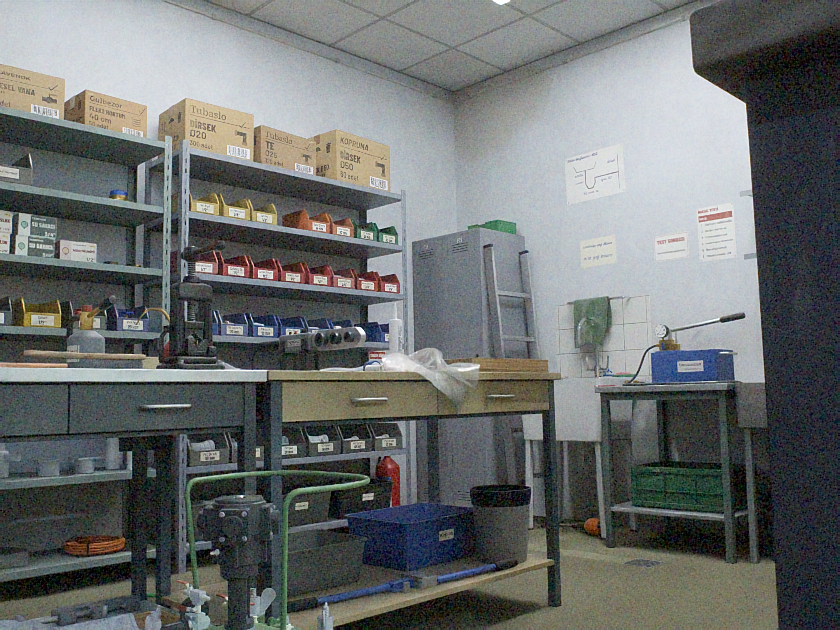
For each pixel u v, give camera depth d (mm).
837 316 225
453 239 5035
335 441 4213
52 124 3295
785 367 235
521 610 2821
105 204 3427
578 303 4786
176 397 1878
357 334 2402
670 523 4361
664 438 4367
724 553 3698
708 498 3679
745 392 3508
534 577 3325
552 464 2907
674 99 4495
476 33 4805
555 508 2897
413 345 5232
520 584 3208
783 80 240
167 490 2477
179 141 3741
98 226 3793
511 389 2776
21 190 3179
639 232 4607
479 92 5539
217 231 4036
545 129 5135
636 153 4650
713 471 3662
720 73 248
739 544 3900
